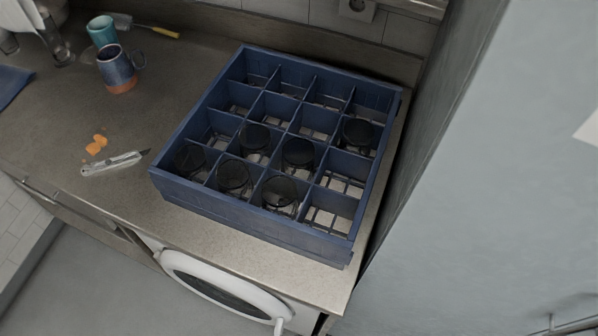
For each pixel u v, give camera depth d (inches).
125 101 35.97
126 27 42.86
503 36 9.09
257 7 37.26
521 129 11.28
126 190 30.16
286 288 25.83
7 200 51.30
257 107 31.40
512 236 16.24
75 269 61.18
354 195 30.12
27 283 59.19
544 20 8.18
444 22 26.58
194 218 28.83
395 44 34.44
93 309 57.36
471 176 14.20
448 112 13.08
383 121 34.10
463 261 20.09
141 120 34.52
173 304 58.52
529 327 24.36
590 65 8.47
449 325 30.51
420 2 18.45
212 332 56.18
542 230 14.92
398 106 31.92
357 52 36.37
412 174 18.19
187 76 37.93
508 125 11.41
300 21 36.71
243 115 34.25
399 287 27.24
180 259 37.21
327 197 27.05
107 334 55.17
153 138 33.28
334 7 33.79
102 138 33.27
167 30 41.26
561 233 14.51
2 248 52.54
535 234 15.36
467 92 11.14
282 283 26.04
